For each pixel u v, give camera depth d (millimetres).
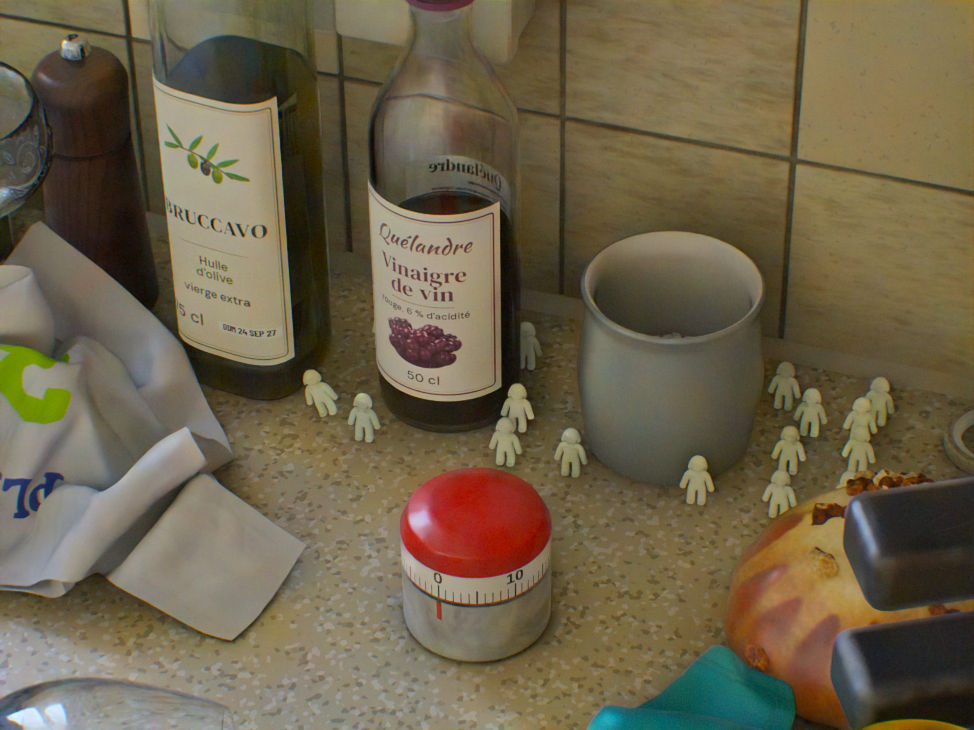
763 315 1294
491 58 1205
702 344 1176
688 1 1203
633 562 1193
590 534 1207
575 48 1238
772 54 1206
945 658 946
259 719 1123
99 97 1242
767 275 1279
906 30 1176
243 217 1208
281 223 1216
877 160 1221
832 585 1096
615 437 1217
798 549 1114
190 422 1259
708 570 1188
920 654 948
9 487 1195
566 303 1327
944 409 1270
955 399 1275
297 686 1137
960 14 1162
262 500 1226
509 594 1123
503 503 1130
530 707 1127
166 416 1253
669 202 1273
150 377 1256
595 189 1282
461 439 1257
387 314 1227
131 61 1331
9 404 1198
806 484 1230
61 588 1160
